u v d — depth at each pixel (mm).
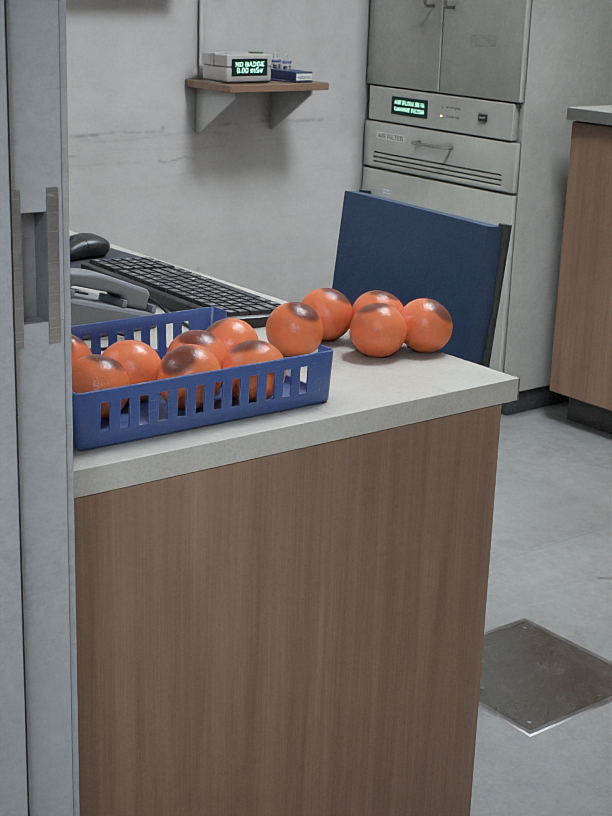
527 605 2924
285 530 1632
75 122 3784
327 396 1681
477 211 4056
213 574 1582
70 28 3705
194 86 3927
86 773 1542
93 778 1550
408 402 1703
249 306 2053
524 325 4101
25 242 1214
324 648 1721
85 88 3776
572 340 3994
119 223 3947
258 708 1678
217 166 4100
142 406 1633
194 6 3918
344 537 1694
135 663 1545
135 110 3887
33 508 1261
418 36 4134
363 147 4419
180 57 3932
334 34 4239
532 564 3127
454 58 4032
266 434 1578
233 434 1560
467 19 3968
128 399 1629
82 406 1471
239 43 4040
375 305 1870
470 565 1849
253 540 1606
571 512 3436
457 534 1818
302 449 1617
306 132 4267
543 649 2732
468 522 1825
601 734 2436
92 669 1511
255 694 1669
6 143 1140
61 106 1183
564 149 4017
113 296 1971
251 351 1627
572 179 3901
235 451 1557
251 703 1669
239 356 1627
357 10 4269
